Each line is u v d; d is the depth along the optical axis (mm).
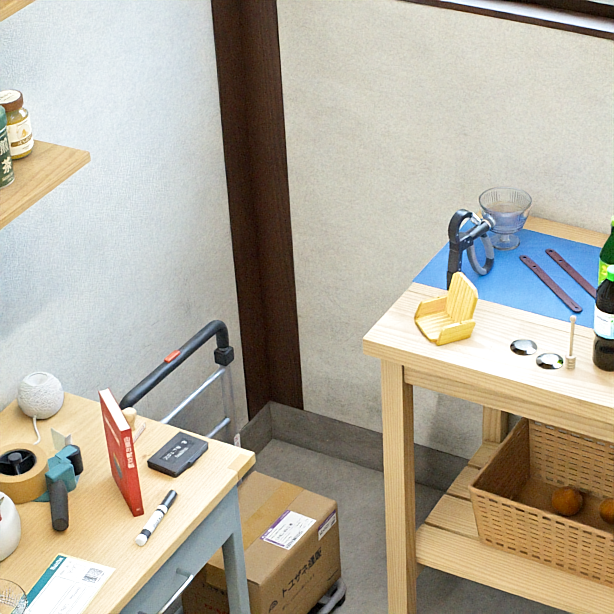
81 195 3100
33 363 3108
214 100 3436
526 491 3532
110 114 3110
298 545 3404
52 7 2852
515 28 3112
